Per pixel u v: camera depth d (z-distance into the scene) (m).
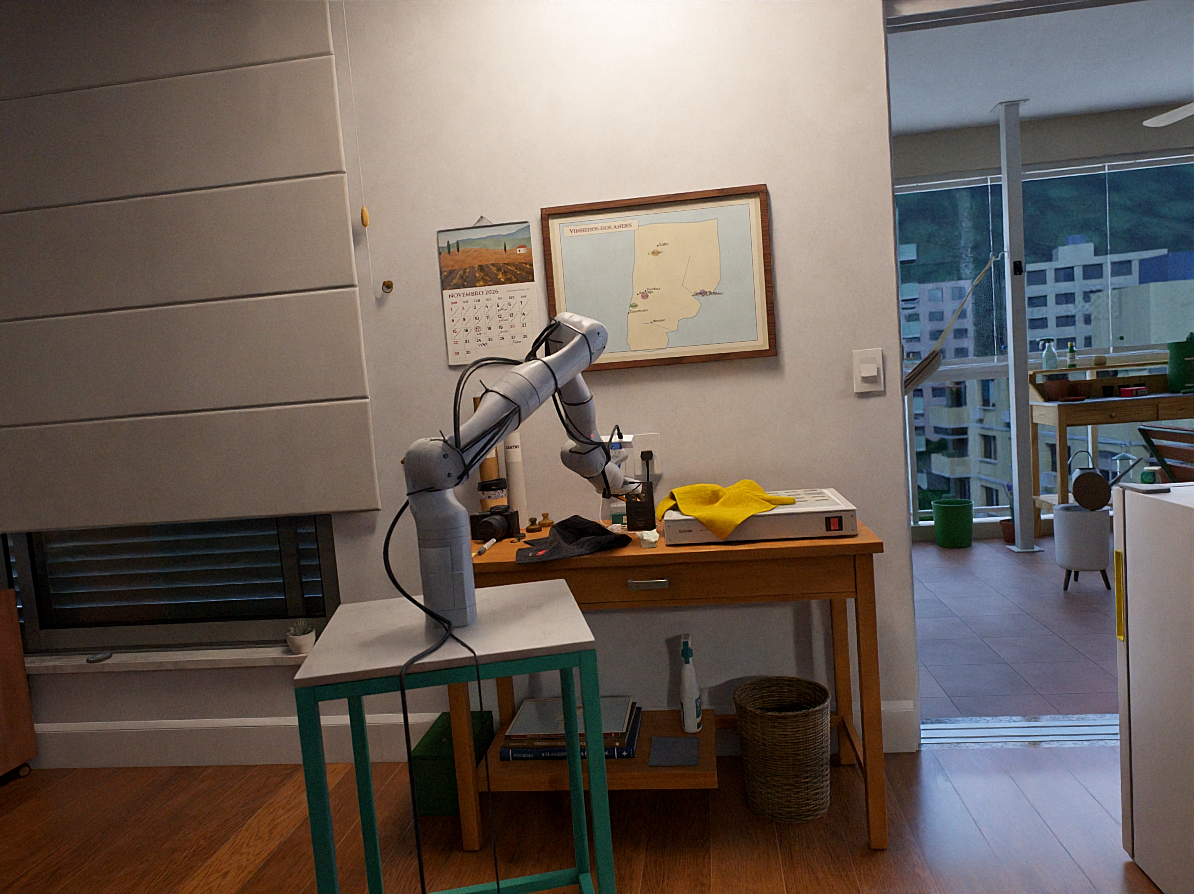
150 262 2.543
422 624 1.429
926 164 4.990
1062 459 4.591
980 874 1.812
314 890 1.951
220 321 2.533
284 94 2.440
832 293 2.325
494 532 2.189
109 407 2.606
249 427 2.554
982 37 3.556
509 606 1.503
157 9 2.464
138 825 2.333
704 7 2.295
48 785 2.642
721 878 1.872
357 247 2.484
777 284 2.341
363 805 1.628
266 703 2.666
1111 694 2.692
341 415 2.512
